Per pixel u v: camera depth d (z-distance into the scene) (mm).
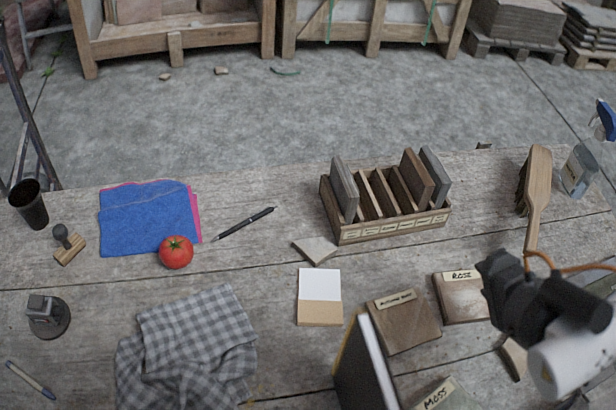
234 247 769
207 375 578
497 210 865
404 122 2252
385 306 690
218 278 728
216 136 2090
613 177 2142
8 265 699
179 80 2370
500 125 2319
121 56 2522
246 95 2306
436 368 648
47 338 615
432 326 676
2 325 624
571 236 834
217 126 2136
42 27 2691
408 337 660
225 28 2359
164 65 2463
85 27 2109
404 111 2312
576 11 2737
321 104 2295
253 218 799
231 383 614
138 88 2311
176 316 675
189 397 570
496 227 836
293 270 749
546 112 2462
